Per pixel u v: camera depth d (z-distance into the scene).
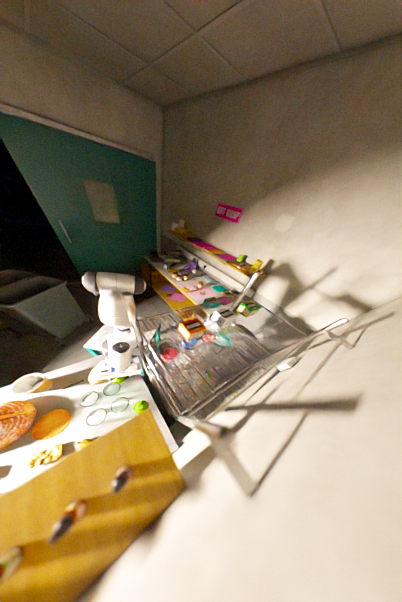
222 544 0.167
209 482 0.280
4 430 0.519
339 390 0.314
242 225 1.348
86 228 1.937
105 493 0.277
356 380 0.313
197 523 0.212
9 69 1.034
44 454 0.530
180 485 0.302
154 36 0.794
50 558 0.223
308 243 1.023
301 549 0.128
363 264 0.861
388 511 0.119
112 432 0.344
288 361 0.743
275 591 0.115
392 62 0.585
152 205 2.104
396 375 0.258
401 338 0.368
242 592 0.124
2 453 0.522
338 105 0.717
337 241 0.908
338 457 0.183
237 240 1.450
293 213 1.022
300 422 0.290
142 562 0.205
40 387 0.628
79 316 1.722
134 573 0.196
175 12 0.659
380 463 0.153
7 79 1.055
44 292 1.213
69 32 0.897
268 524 0.160
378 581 0.095
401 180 0.668
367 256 0.837
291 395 0.429
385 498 0.127
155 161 1.788
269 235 1.201
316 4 0.530
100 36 0.873
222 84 1.011
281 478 0.201
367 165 0.721
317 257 1.015
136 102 1.394
